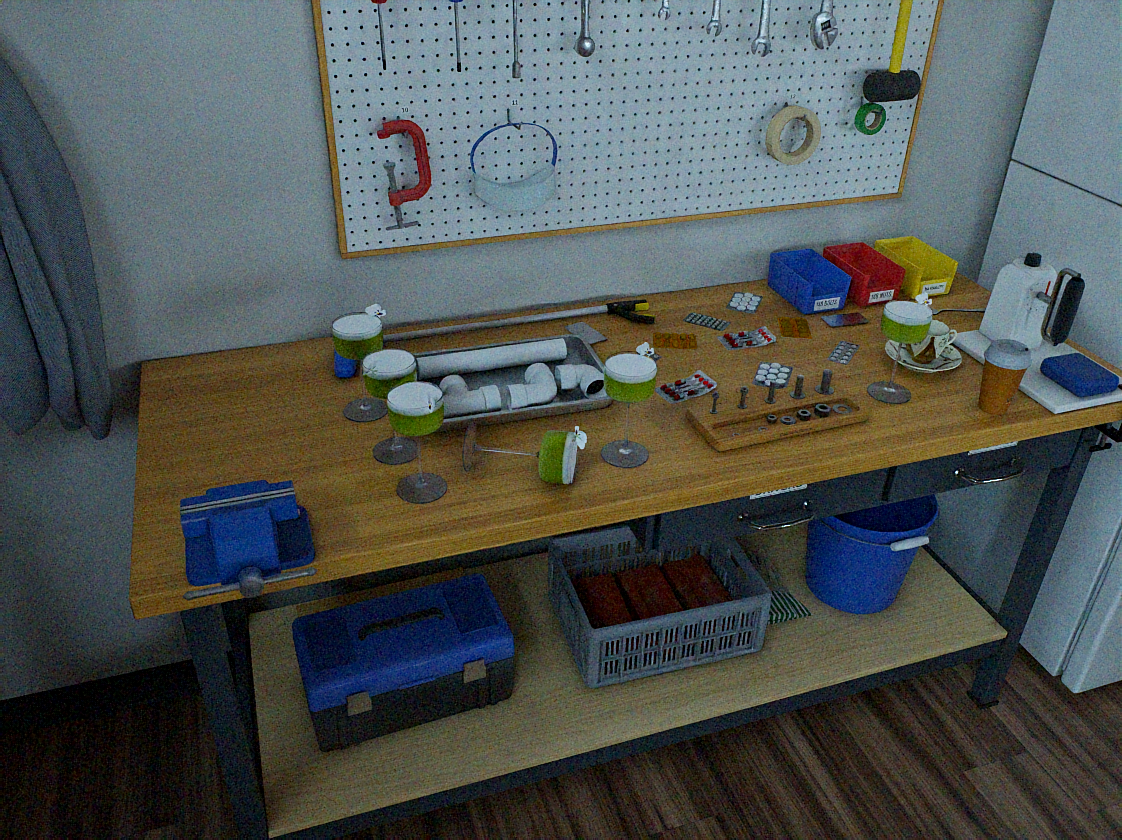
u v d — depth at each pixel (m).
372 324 1.580
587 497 1.467
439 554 1.395
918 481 1.747
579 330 1.929
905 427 1.651
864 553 2.041
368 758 1.812
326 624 1.854
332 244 1.806
